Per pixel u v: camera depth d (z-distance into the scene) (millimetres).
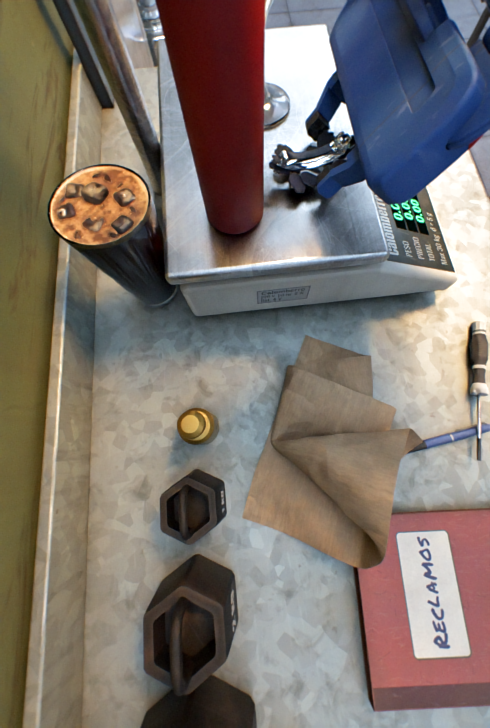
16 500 252
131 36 874
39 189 330
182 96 174
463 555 293
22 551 253
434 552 294
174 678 211
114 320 382
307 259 269
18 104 312
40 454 286
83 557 303
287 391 333
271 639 290
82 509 310
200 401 353
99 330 379
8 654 229
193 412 286
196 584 257
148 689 280
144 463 335
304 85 328
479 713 273
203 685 266
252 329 377
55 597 259
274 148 304
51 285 331
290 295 332
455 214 422
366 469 261
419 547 296
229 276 273
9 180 287
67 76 420
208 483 291
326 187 262
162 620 258
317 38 349
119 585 303
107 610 297
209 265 268
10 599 236
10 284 273
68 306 327
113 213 248
